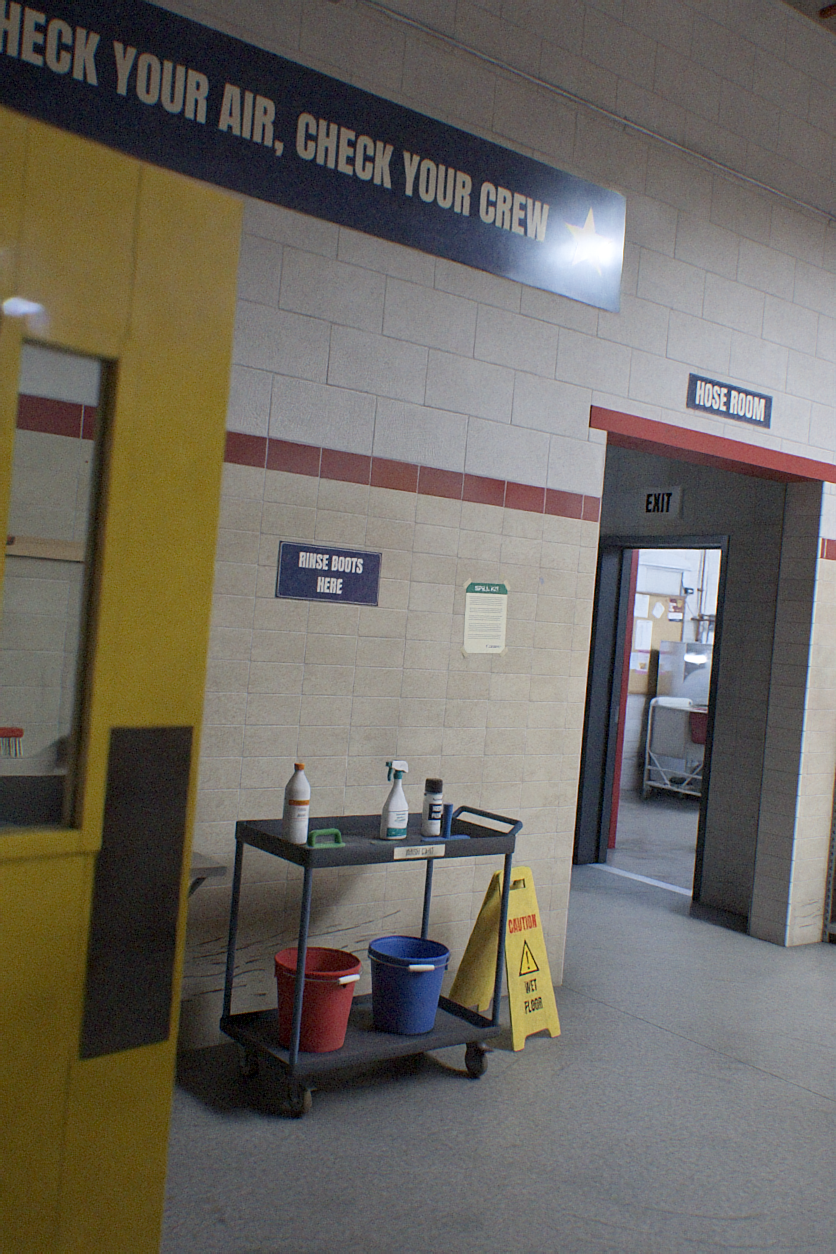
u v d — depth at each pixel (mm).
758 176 5611
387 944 4160
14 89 3510
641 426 5213
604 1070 4159
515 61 4672
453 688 4653
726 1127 3755
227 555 4023
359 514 4341
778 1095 4058
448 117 4490
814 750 6131
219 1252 2796
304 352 4164
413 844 3749
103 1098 1626
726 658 6918
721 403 5532
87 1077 1607
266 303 4063
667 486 7354
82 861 1581
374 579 4393
